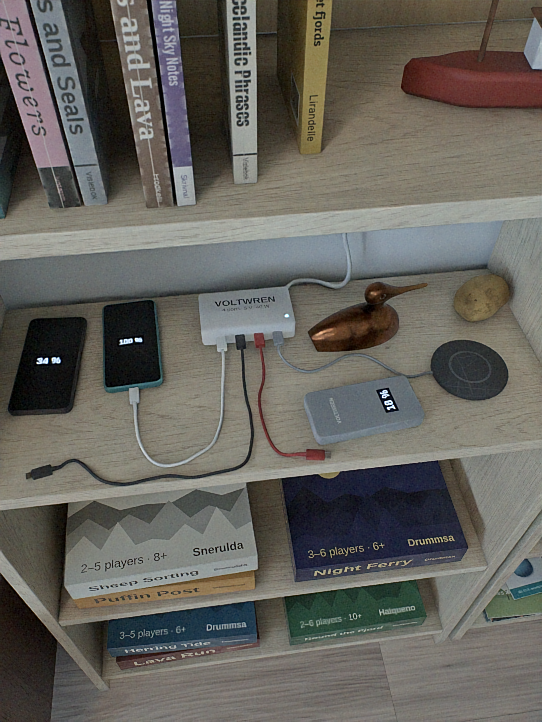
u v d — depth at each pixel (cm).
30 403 72.6
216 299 80.8
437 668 129.1
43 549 90.5
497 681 127.6
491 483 96.0
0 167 41.7
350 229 43.8
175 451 69.6
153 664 120.1
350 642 123.8
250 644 120.2
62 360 76.9
